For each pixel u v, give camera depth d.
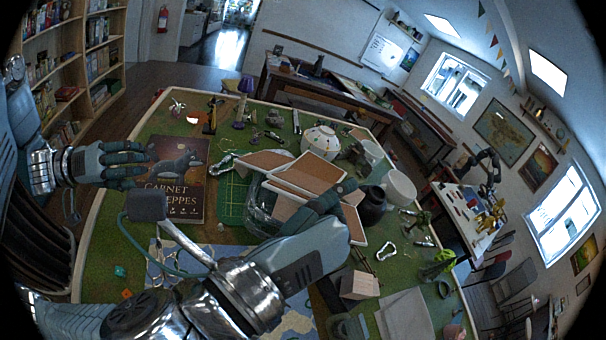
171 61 2.676
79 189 0.715
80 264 0.117
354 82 2.662
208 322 0.068
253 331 0.082
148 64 2.337
